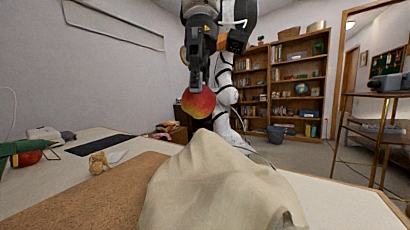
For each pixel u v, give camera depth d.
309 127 2.104
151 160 0.430
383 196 0.235
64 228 0.217
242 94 2.720
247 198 0.132
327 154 1.731
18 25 0.938
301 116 2.150
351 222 0.196
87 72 1.270
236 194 0.138
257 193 0.131
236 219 0.134
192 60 0.194
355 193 0.247
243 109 2.705
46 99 1.058
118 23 1.473
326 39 1.879
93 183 0.331
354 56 3.836
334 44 1.957
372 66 2.843
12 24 0.918
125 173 0.366
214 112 0.767
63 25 1.126
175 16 2.230
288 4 2.144
